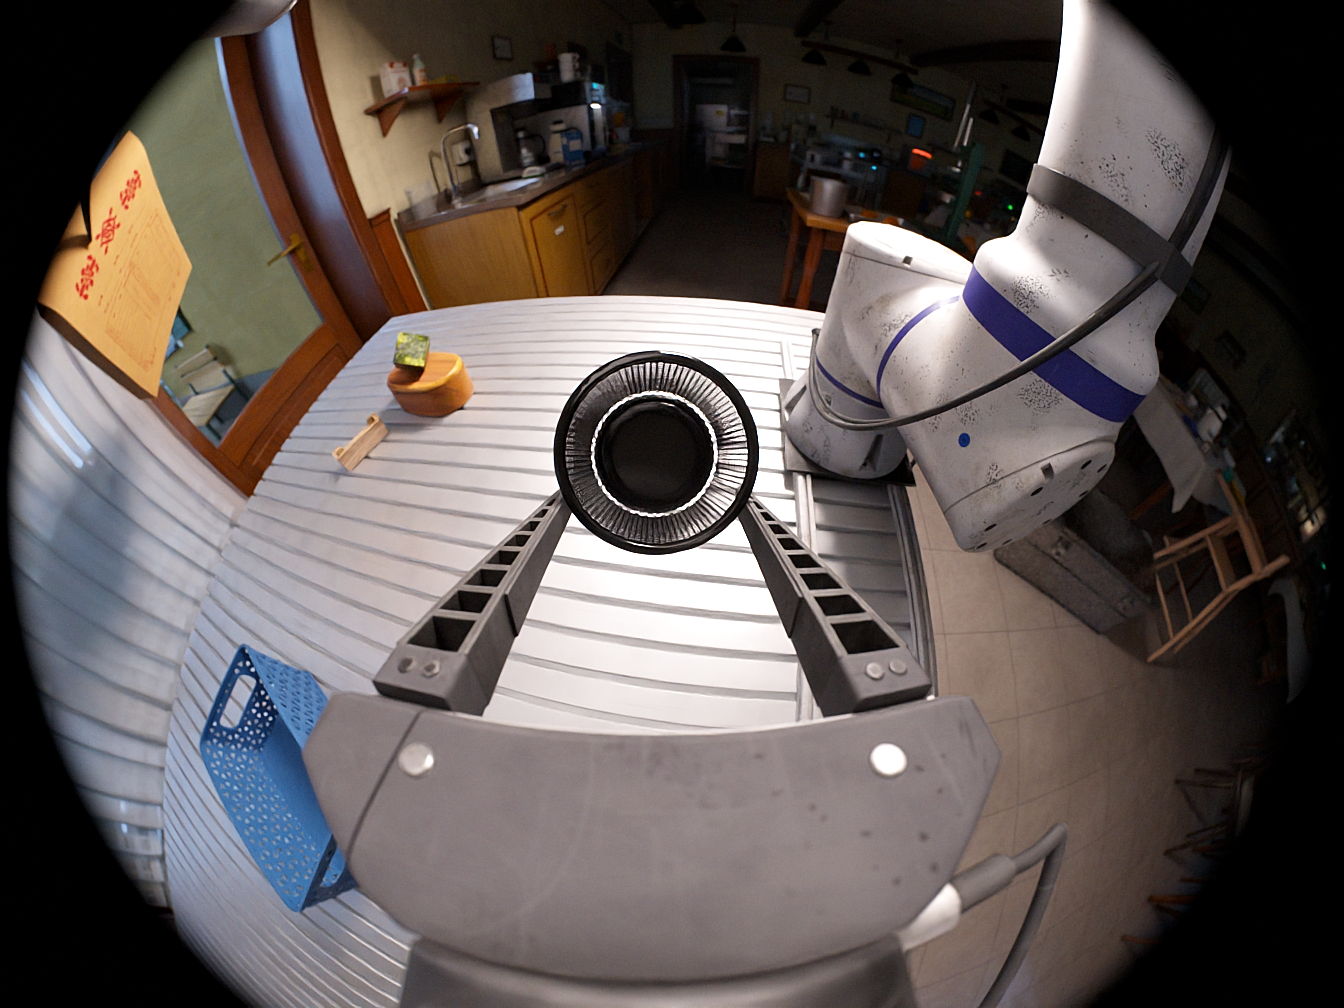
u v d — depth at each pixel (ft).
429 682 0.193
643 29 7.412
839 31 5.958
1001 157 8.330
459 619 0.257
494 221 3.437
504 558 0.368
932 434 0.788
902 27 3.967
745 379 2.009
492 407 1.936
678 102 10.480
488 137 3.673
